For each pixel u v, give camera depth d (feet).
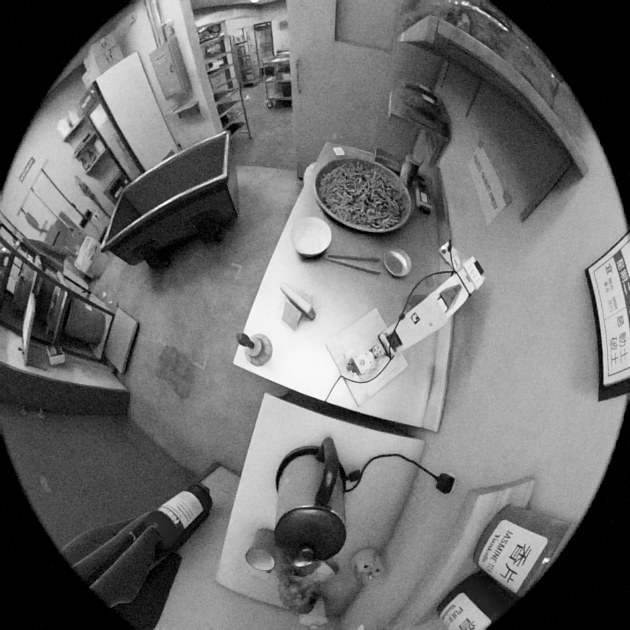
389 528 1.139
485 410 0.845
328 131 4.272
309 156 5.222
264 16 6.101
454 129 1.634
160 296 4.953
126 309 4.854
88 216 4.657
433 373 1.589
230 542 1.089
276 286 1.874
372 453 1.381
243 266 5.152
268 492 1.287
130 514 1.290
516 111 0.433
